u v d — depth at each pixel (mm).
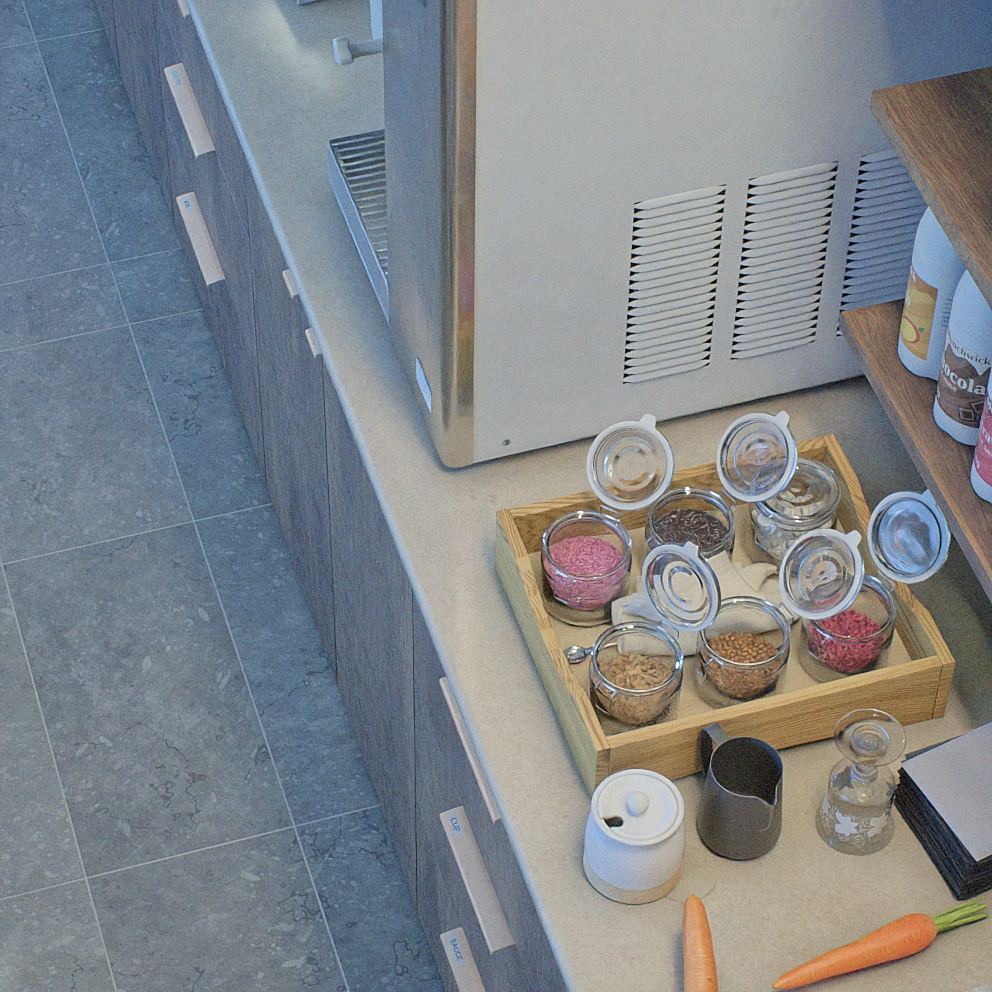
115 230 5030
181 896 4130
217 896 4131
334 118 3841
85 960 4058
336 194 3699
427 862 3790
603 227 3192
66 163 5142
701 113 3112
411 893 3976
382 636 3740
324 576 4103
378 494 3413
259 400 4338
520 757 3156
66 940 4079
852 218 3332
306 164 3781
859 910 3031
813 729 3139
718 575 3219
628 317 3355
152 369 4812
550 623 3186
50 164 5140
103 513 4603
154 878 4150
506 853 3257
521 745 3167
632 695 3077
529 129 3053
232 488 4641
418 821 3788
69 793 4245
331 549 3996
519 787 3130
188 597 4492
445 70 2965
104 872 4156
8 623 4454
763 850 3060
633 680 3144
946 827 3014
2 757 4287
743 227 3260
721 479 3253
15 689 4370
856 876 3059
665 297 3301
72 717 4337
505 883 3302
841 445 3465
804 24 3064
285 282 3865
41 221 5043
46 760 4284
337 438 3739
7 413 4743
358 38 3949
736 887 3049
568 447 3457
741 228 3260
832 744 3173
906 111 2925
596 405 3403
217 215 4336
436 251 3180
